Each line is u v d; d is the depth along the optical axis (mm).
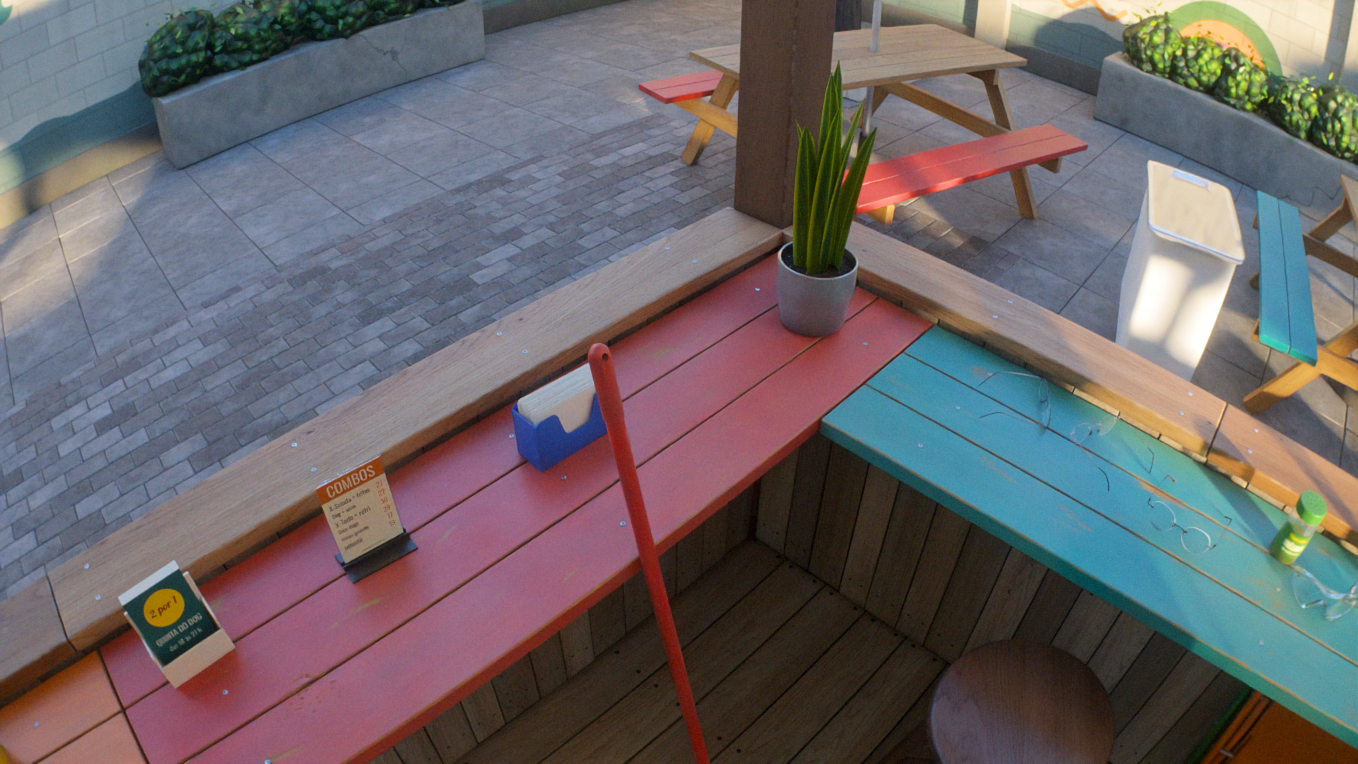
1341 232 4271
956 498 1215
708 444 1310
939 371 1467
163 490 2429
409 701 922
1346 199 2992
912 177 3310
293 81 5027
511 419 1351
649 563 1114
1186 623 983
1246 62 4450
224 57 4638
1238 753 1197
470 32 5927
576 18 7153
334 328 3206
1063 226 4014
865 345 1524
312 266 3604
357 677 942
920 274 1635
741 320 1584
